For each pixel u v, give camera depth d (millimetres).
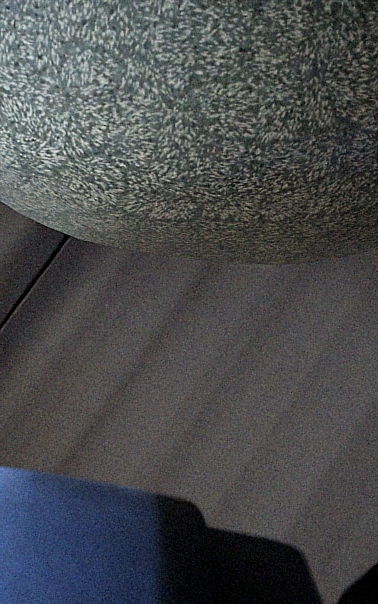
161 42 107
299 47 108
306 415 159
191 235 122
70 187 117
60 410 155
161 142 111
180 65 108
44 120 112
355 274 159
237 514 159
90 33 108
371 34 109
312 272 158
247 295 157
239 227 120
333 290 159
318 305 159
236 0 107
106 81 109
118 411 156
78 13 107
